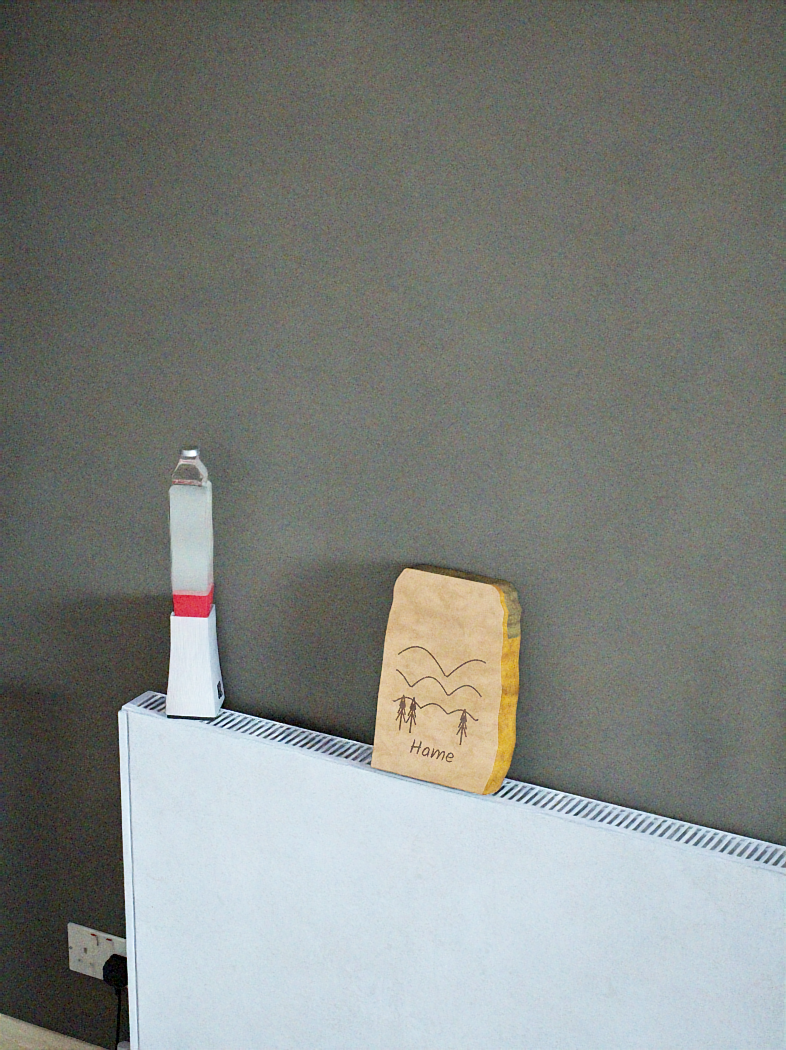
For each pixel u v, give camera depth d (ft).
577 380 10.346
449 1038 11.298
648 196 9.928
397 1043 11.467
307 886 11.460
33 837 12.786
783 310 9.778
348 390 10.950
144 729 11.684
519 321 10.403
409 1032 11.409
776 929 10.229
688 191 9.833
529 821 10.705
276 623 11.549
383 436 10.928
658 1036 10.697
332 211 10.713
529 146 10.133
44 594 12.239
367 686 11.387
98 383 11.663
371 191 10.583
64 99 11.268
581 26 9.855
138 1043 12.352
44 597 12.245
